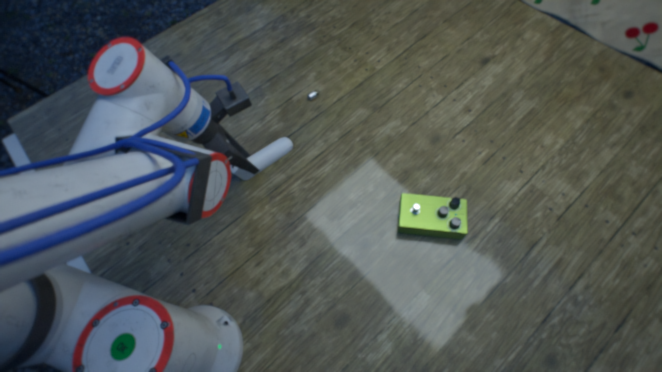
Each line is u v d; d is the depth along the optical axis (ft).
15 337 1.229
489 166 2.355
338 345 1.909
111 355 1.304
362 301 2.007
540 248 2.083
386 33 3.004
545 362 1.813
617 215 2.146
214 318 1.837
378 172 2.386
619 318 1.886
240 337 1.928
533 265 2.040
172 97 1.502
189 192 1.223
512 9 3.044
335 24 3.096
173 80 1.504
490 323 1.913
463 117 2.552
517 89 2.639
